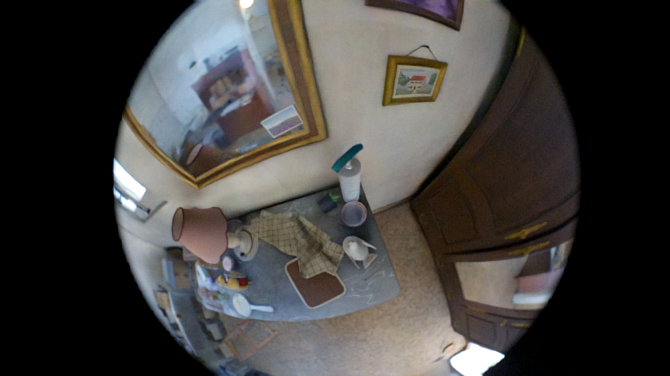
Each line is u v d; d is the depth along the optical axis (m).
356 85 0.251
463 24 0.104
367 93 0.275
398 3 0.094
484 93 0.321
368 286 0.397
